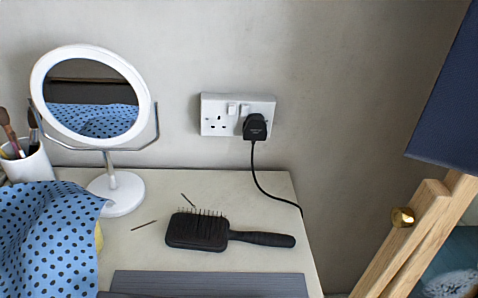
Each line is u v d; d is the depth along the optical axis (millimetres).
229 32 544
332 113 666
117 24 522
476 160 413
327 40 564
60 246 450
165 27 531
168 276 509
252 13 526
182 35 541
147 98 498
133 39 540
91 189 627
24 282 436
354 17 541
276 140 702
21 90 585
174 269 524
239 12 524
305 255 566
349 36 562
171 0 505
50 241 448
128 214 604
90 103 497
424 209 466
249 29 543
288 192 687
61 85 474
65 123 517
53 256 447
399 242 524
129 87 484
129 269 517
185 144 692
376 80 622
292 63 588
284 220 625
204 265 534
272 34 551
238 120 625
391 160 766
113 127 528
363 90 635
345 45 572
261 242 567
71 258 456
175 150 701
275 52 572
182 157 715
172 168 734
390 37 568
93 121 518
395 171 791
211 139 688
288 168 759
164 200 640
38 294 426
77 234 456
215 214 623
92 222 469
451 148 423
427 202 460
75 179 663
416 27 559
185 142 688
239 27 539
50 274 439
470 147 410
